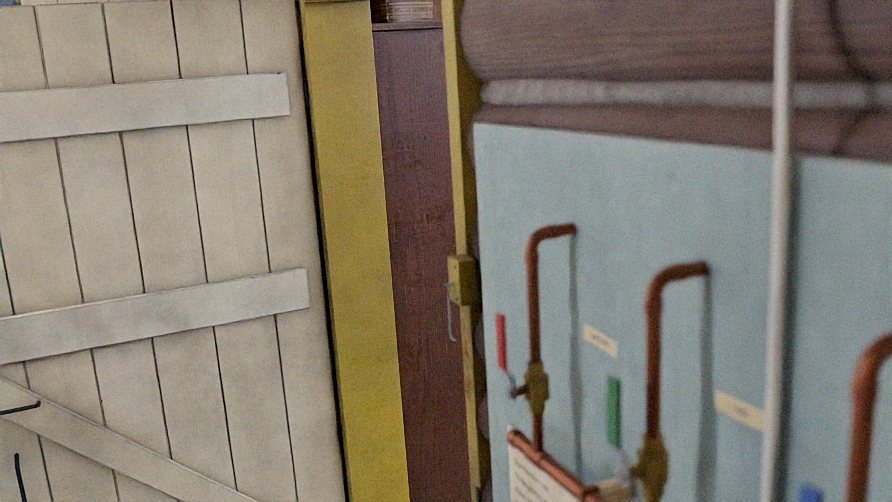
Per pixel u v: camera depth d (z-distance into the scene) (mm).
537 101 1156
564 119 1064
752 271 722
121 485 2212
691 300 808
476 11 1234
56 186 2004
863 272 611
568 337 1051
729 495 796
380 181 2324
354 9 2199
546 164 1038
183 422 2256
